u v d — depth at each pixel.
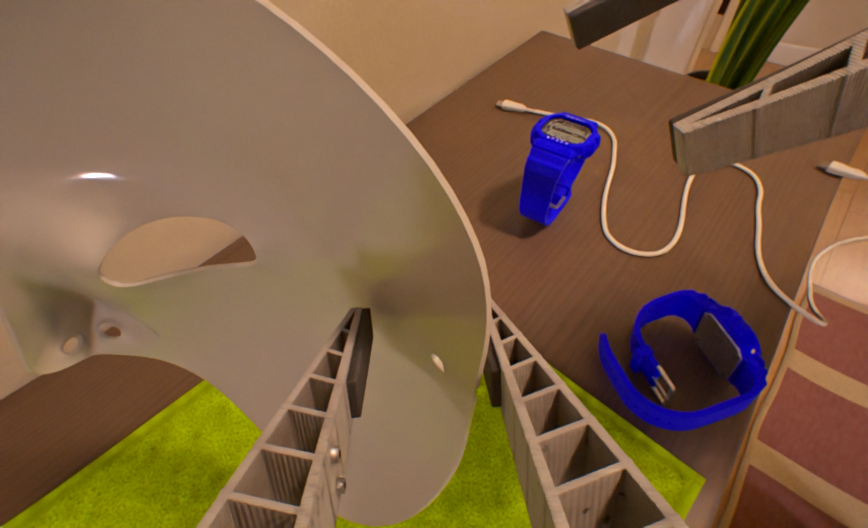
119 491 0.237
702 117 0.073
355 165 0.083
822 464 1.019
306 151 0.090
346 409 0.090
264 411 0.169
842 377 1.148
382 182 0.082
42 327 0.142
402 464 0.141
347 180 0.088
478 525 0.227
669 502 0.233
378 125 0.072
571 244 0.351
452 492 0.236
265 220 0.120
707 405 0.270
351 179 0.087
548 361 0.288
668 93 0.488
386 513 0.145
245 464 0.070
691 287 0.325
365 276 0.111
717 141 0.074
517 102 0.478
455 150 0.428
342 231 0.103
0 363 0.279
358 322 0.112
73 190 0.113
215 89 0.093
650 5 0.110
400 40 0.415
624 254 0.345
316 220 0.109
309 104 0.079
